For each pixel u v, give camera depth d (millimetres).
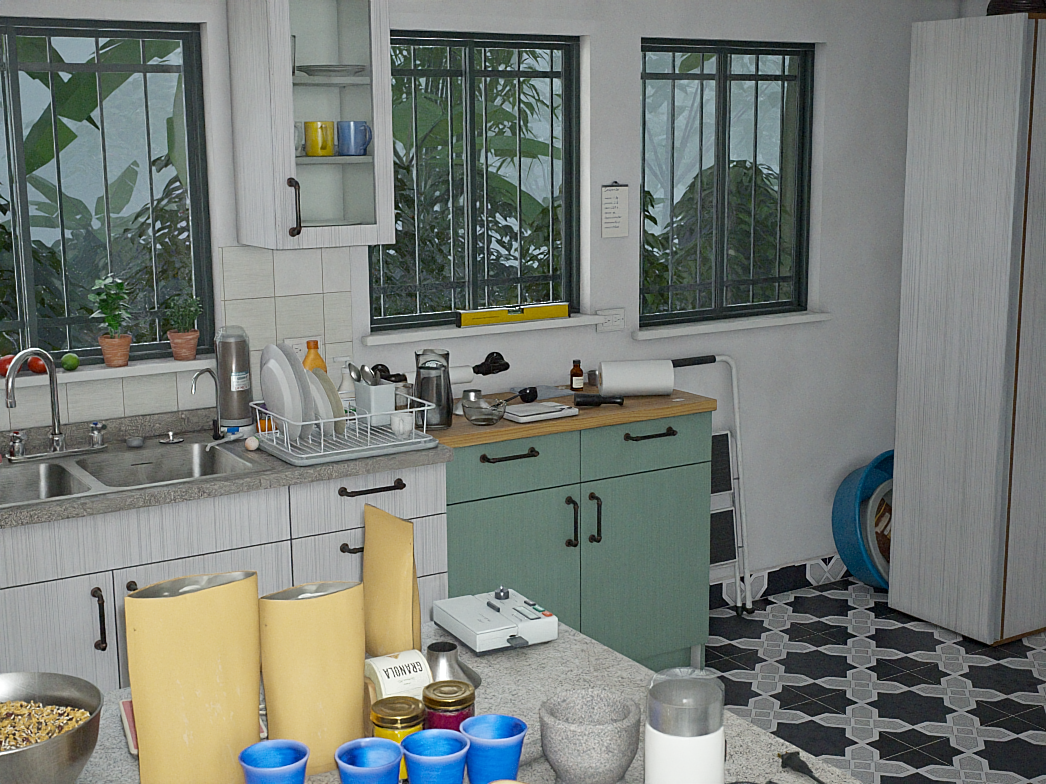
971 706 4252
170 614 1702
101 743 1946
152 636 1701
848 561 5239
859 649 4719
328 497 3585
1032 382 4633
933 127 4694
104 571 3308
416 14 4140
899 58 5202
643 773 1841
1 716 1800
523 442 4019
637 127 4622
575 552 4177
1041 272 4573
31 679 1888
